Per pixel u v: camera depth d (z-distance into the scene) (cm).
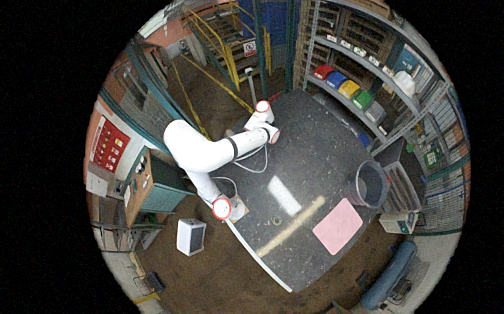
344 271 123.0
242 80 212.4
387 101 233.4
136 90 153.0
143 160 76.1
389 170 85.2
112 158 36.1
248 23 132.3
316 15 35.3
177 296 89.6
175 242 133.4
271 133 57.2
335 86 87.9
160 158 114.1
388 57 41.9
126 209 62.8
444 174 34.5
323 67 95.1
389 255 119.9
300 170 87.9
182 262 123.0
